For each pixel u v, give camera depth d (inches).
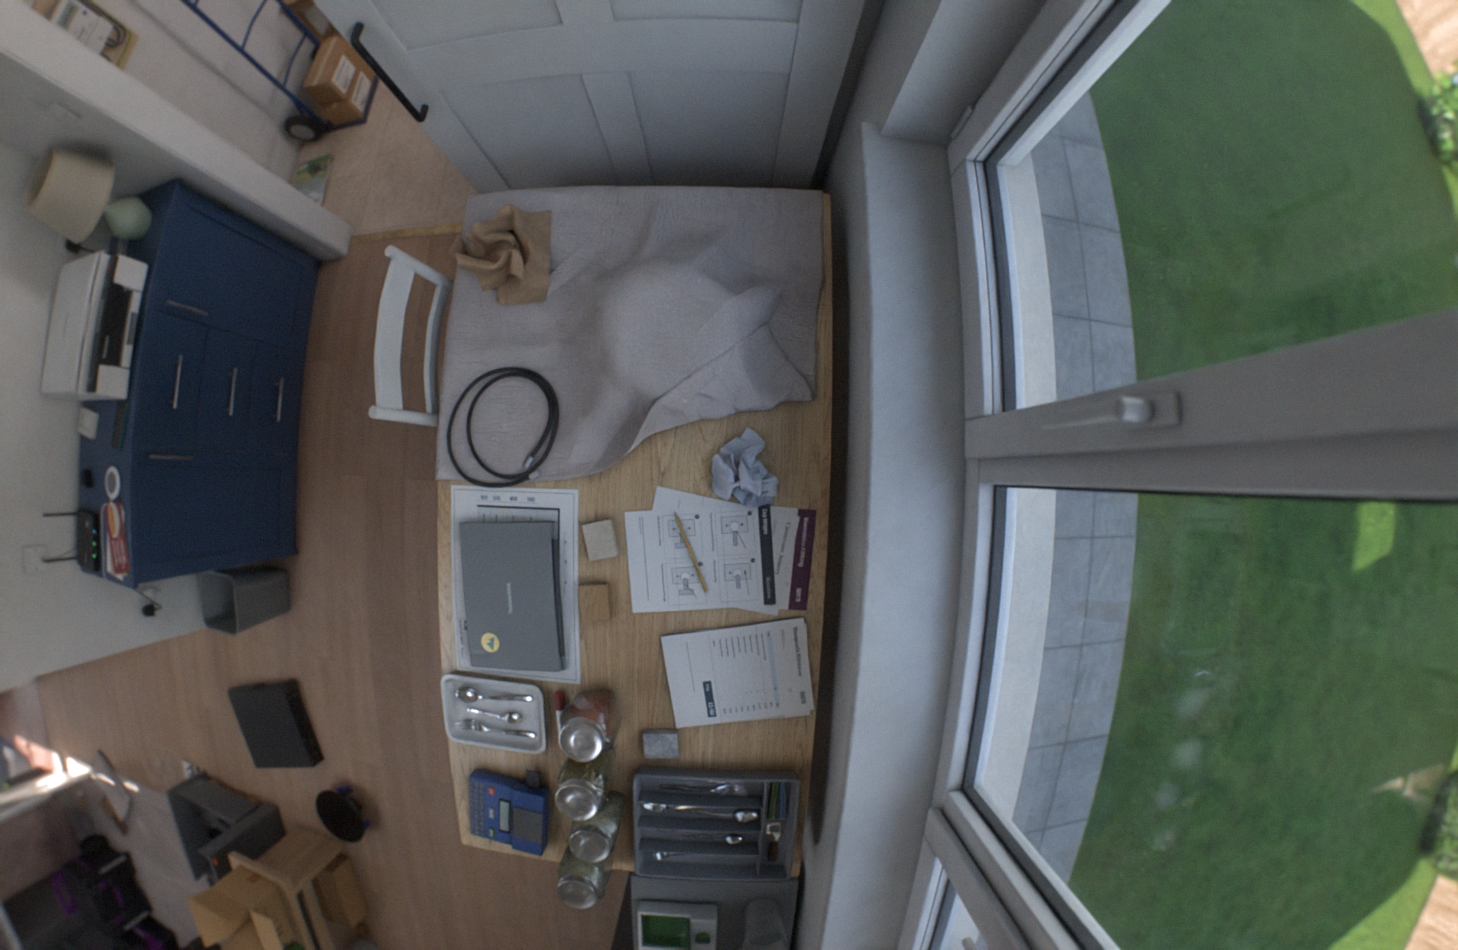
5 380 27.47
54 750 67.99
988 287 28.08
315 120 67.86
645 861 39.16
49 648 31.78
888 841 30.67
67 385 31.53
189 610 56.98
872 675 31.16
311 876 57.62
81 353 32.32
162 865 66.79
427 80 33.53
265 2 48.39
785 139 44.27
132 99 27.77
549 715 40.04
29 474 31.24
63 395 32.84
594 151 47.28
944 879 26.69
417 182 72.12
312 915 58.86
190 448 47.90
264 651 69.41
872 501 31.56
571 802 33.14
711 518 40.50
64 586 35.36
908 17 24.49
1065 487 22.26
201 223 45.30
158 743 68.52
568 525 40.59
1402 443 6.00
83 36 24.90
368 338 71.19
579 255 41.36
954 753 28.98
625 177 51.94
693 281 37.01
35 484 32.07
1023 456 24.56
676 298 37.17
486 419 40.91
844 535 42.93
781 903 44.16
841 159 45.12
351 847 68.00
